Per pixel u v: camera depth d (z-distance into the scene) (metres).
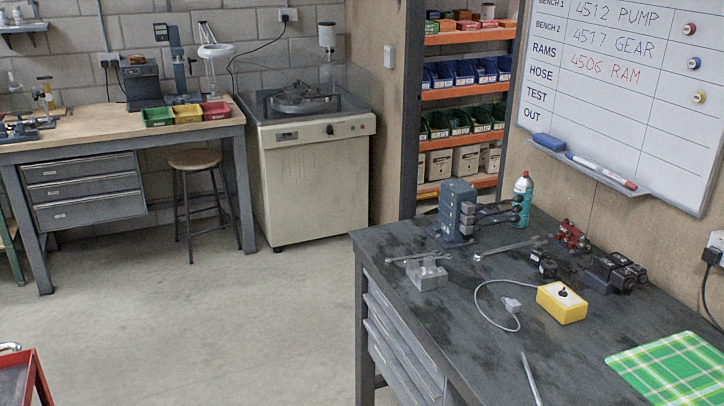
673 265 1.655
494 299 1.641
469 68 3.892
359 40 3.591
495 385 1.337
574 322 1.549
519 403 1.288
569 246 1.871
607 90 1.756
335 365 2.665
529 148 2.184
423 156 4.062
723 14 1.376
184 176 3.250
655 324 1.542
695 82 1.476
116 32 3.276
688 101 1.504
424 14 2.961
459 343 1.470
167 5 3.318
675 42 1.510
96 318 2.972
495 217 2.096
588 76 1.819
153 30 3.347
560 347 1.458
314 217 3.527
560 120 1.975
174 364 2.666
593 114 1.827
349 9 3.659
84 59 3.272
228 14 3.472
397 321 1.817
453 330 1.516
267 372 2.622
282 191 3.363
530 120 2.128
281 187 3.349
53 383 2.554
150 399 2.471
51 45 3.178
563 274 1.759
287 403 2.454
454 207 1.855
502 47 4.342
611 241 1.867
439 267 1.709
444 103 4.353
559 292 1.572
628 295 1.662
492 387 1.331
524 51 2.083
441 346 1.459
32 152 2.811
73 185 2.983
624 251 1.822
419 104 3.181
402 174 3.331
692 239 1.580
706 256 1.478
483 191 4.388
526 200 1.968
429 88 3.742
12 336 2.841
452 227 1.891
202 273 3.354
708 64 1.434
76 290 3.195
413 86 3.098
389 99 3.318
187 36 3.434
